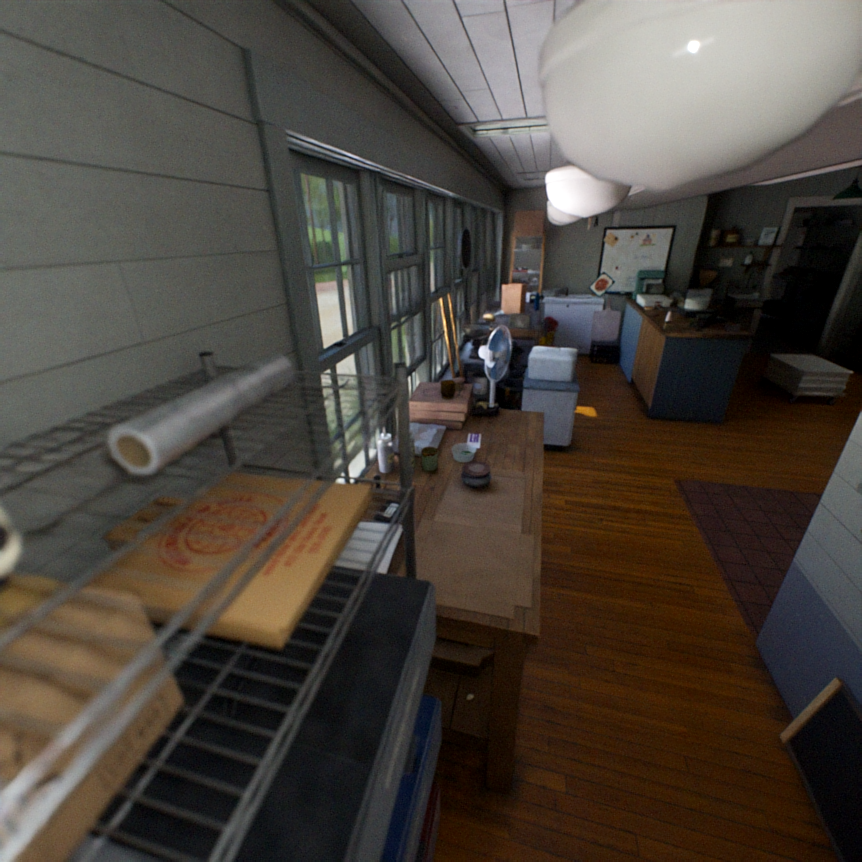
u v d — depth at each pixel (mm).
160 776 582
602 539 2665
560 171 1814
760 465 3450
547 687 1813
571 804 1447
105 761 390
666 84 453
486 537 1419
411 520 903
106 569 343
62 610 396
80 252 654
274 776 578
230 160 938
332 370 1695
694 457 3588
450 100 1989
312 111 1196
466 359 3834
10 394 583
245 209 996
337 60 1345
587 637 2030
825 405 4557
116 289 713
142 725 427
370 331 2019
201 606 559
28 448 609
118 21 682
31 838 333
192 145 837
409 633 782
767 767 1538
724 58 425
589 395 4968
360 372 1940
